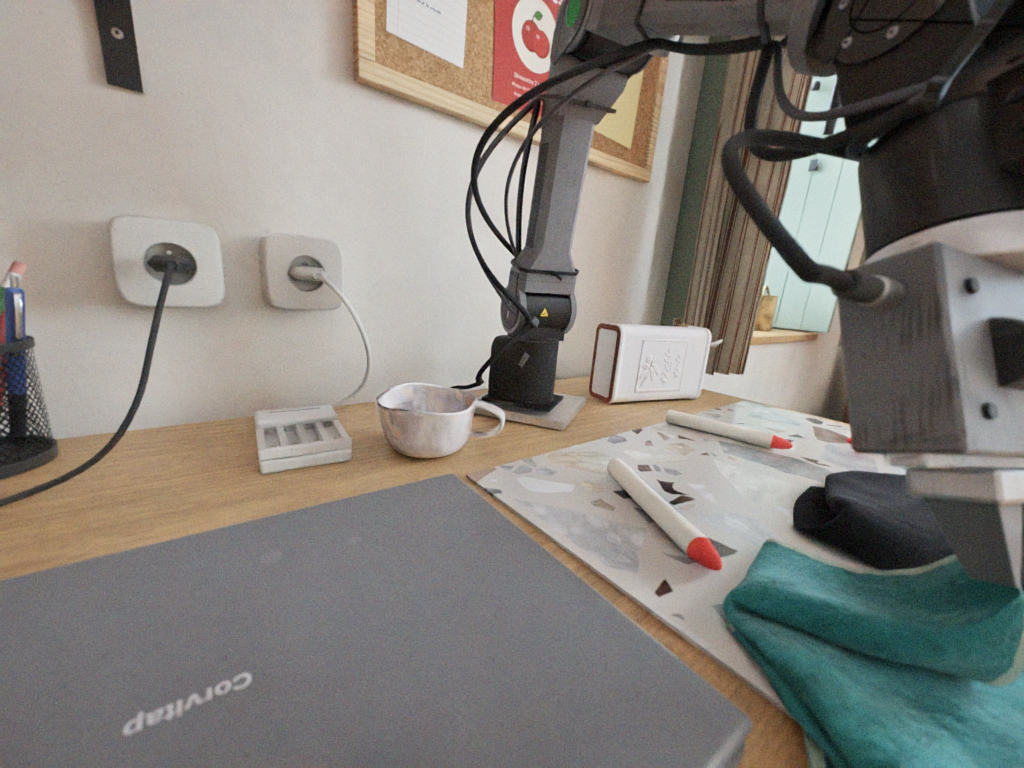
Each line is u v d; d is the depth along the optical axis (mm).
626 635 177
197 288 411
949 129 168
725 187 730
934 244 146
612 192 787
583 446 439
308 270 437
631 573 246
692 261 927
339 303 496
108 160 379
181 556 205
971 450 136
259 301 478
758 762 154
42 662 148
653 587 236
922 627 171
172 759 122
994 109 161
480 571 209
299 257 472
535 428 493
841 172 1508
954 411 138
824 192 1552
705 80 868
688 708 148
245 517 279
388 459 382
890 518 286
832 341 1887
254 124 437
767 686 181
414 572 205
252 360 488
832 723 151
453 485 294
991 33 161
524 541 236
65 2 344
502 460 397
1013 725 156
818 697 159
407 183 548
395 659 158
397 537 231
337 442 361
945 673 179
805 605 196
